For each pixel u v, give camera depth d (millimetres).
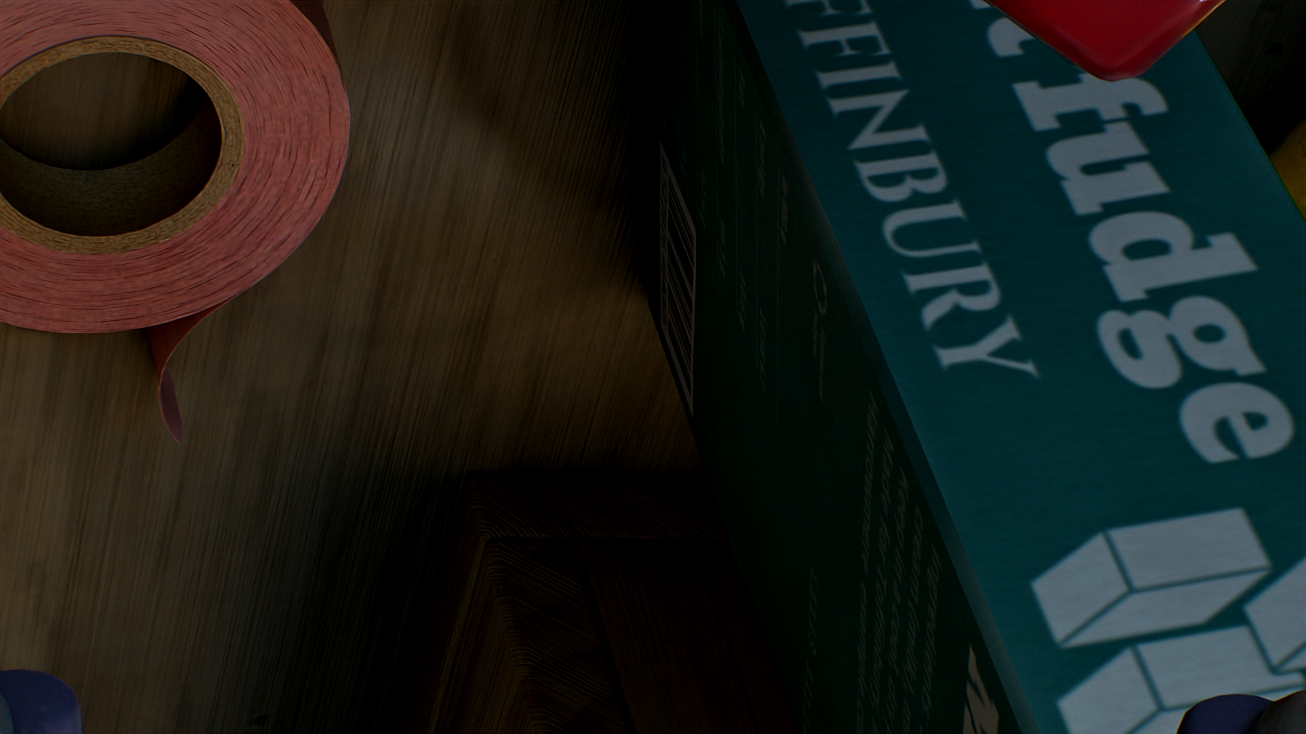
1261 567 290
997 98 338
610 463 446
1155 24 269
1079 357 310
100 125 392
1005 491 297
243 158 383
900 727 322
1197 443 301
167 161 393
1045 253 320
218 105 378
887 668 324
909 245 321
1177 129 334
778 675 380
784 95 338
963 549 292
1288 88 428
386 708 467
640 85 406
